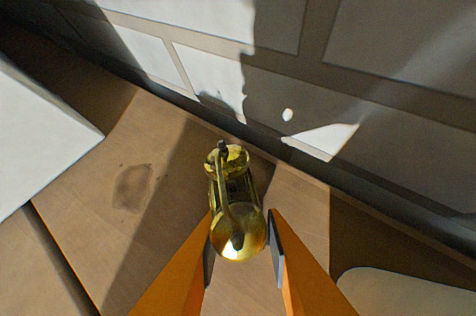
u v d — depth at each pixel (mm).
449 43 56
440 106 71
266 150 203
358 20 65
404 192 122
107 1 154
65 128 150
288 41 87
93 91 235
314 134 130
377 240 110
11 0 366
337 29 71
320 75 91
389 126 90
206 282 65
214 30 109
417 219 138
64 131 150
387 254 105
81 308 108
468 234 118
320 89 97
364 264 104
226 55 120
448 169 90
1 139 122
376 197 147
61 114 144
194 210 132
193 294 52
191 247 64
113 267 117
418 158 95
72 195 151
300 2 71
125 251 122
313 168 171
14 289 117
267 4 79
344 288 87
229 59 121
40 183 152
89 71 265
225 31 104
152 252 120
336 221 118
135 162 163
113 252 122
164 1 114
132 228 130
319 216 121
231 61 121
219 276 108
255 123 169
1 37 391
